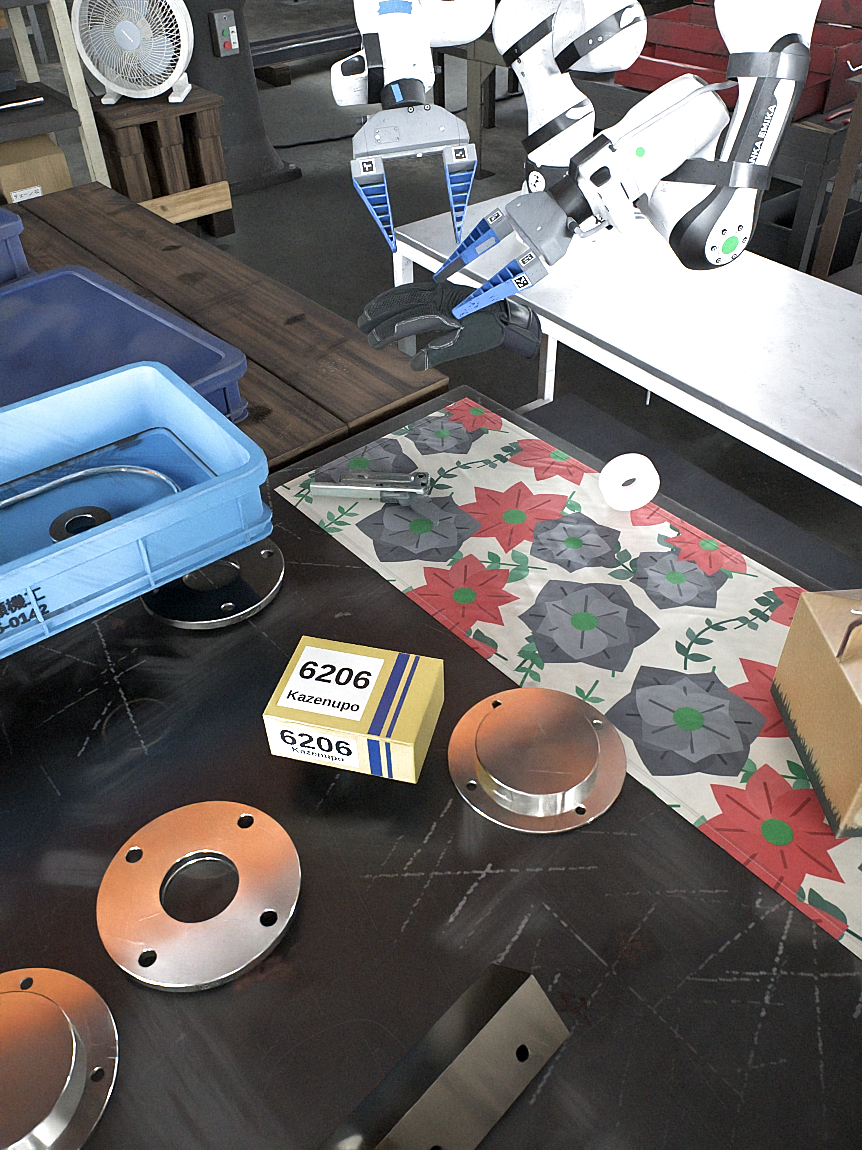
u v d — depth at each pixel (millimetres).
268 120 4582
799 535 1678
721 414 1273
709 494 1778
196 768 870
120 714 923
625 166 1074
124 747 891
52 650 992
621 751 861
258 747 887
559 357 2707
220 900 768
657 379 1346
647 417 2450
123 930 731
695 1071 659
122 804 842
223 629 1009
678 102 1045
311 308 1594
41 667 974
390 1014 695
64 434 1055
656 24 2582
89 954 737
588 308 1483
